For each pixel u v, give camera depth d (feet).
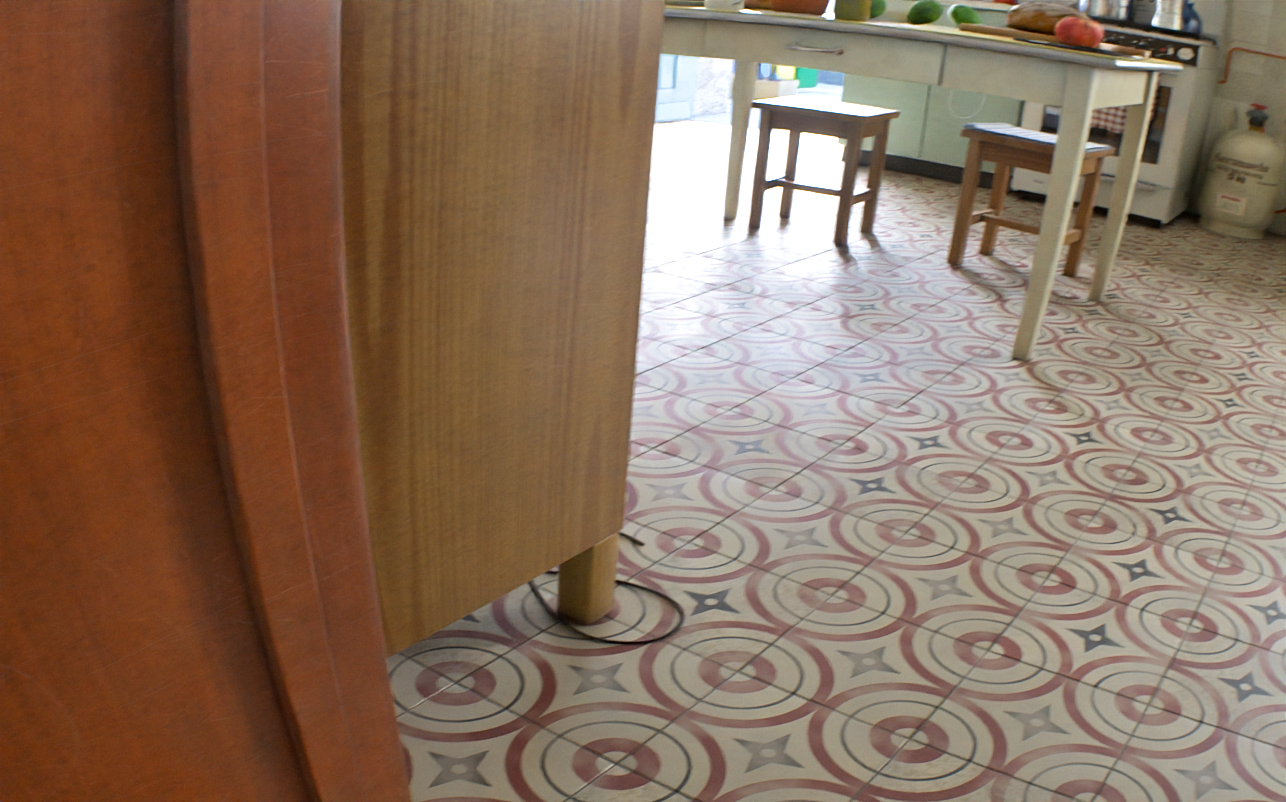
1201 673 3.470
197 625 1.506
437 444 2.694
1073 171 5.772
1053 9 6.462
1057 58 5.354
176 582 1.443
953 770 3.032
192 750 1.588
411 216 2.296
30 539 1.214
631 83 2.682
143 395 1.283
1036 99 5.724
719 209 10.139
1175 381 6.359
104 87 1.051
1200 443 5.451
